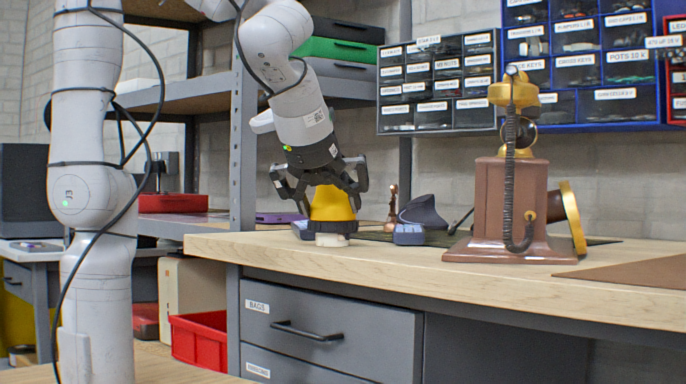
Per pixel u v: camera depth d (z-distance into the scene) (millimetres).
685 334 702
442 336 1019
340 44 1631
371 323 1046
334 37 1630
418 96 1473
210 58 2389
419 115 1504
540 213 924
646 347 1258
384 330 1026
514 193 935
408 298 1006
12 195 2497
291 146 1010
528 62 1281
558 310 739
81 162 859
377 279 942
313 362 1146
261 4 929
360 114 1844
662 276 748
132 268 2418
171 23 2378
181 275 1857
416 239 1131
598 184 1346
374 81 1707
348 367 1083
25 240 2535
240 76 1420
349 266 982
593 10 1212
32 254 2116
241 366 1301
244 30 887
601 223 1340
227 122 2303
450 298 850
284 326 1139
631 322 674
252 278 1307
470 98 1412
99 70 873
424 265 897
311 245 1145
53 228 2602
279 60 900
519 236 934
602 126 1182
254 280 1282
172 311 1870
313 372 1145
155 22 2340
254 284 1266
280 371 1211
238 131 1423
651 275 759
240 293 1299
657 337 727
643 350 1261
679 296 636
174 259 1881
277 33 886
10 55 3992
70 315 881
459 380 1045
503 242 934
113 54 888
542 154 1441
